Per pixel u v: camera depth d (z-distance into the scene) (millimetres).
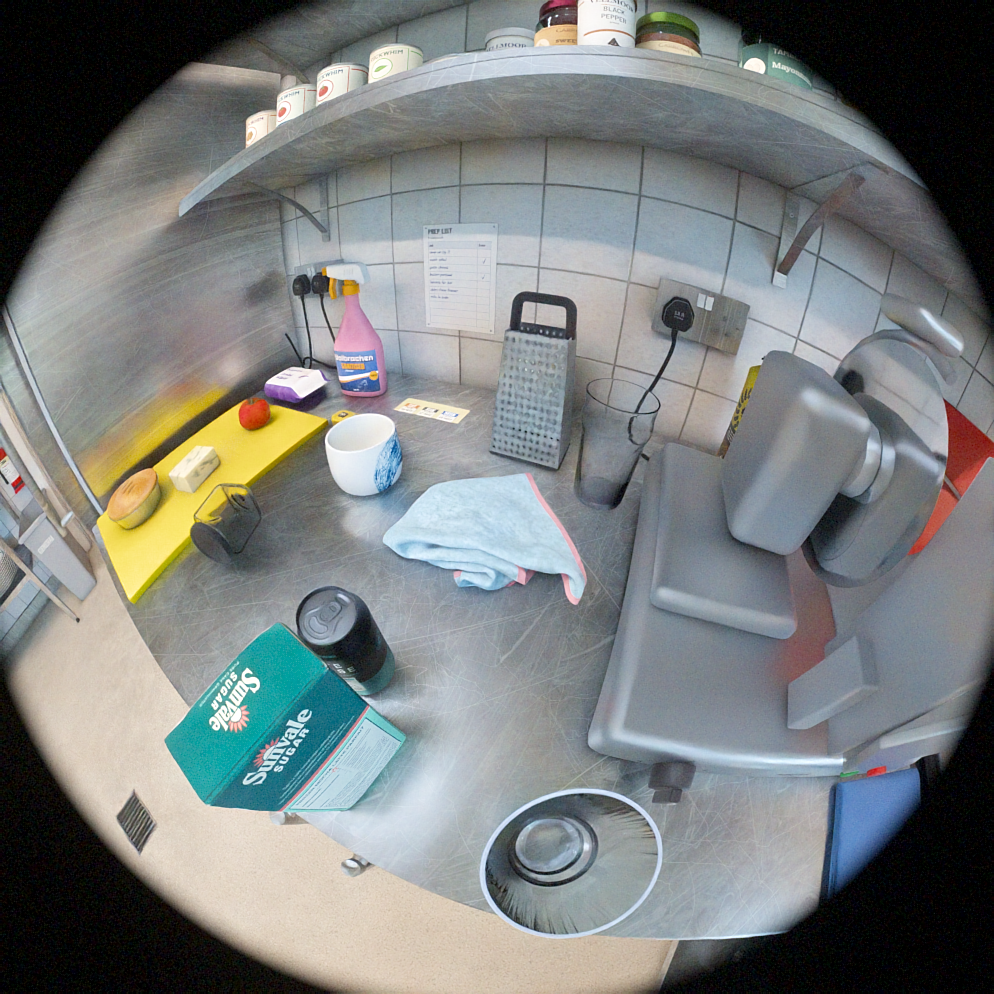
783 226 285
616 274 464
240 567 344
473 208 468
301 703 106
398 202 494
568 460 517
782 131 113
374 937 349
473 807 192
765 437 223
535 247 483
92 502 362
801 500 207
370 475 418
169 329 441
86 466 333
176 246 364
